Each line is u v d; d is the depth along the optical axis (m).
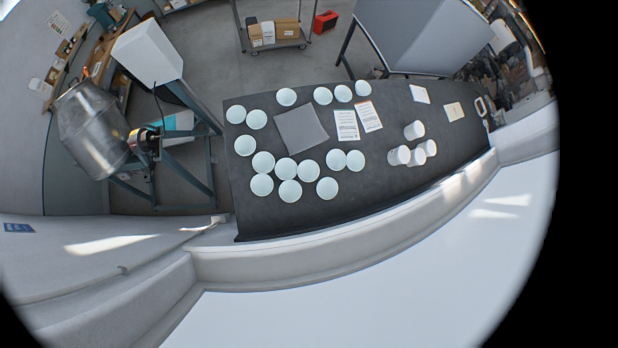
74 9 0.799
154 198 1.524
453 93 0.664
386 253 0.384
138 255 0.390
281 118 0.701
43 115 0.746
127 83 1.820
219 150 1.664
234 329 0.225
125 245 0.470
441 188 0.423
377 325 0.142
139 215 1.566
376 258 0.382
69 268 0.158
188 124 1.480
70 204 1.002
